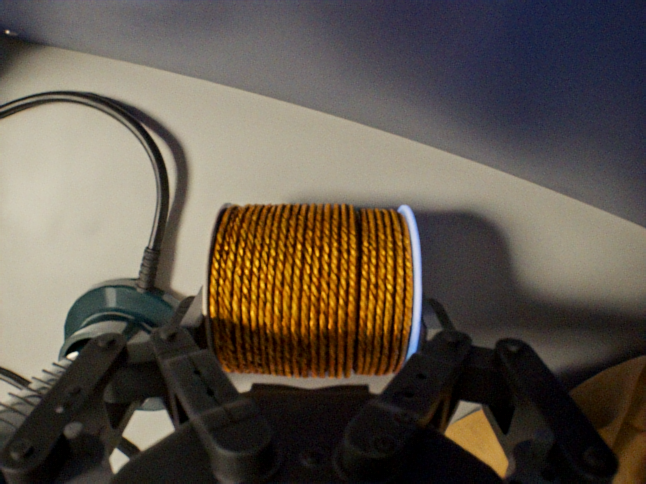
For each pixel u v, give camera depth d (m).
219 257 0.148
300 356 0.154
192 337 0.138
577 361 0.219
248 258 0.147
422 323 0.142
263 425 0.084
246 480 0.079
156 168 0.196
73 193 0.211
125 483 0.076
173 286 0.216
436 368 0.108
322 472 0.083
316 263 0.147
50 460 0.080
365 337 0.151
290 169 0.208
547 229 0.209
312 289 0.145
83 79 0.203
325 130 0.205
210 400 0.095
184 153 0.207
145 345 0.132
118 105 0.204
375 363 0.154
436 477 0.081
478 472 0.082
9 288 0.219
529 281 0.213
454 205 0.209
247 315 0.145
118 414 0.120
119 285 0.206
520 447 0.096
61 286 0.218
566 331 0.216
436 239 0.211
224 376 0.103
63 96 0.197
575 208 0.208
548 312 0.215
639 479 0.205
